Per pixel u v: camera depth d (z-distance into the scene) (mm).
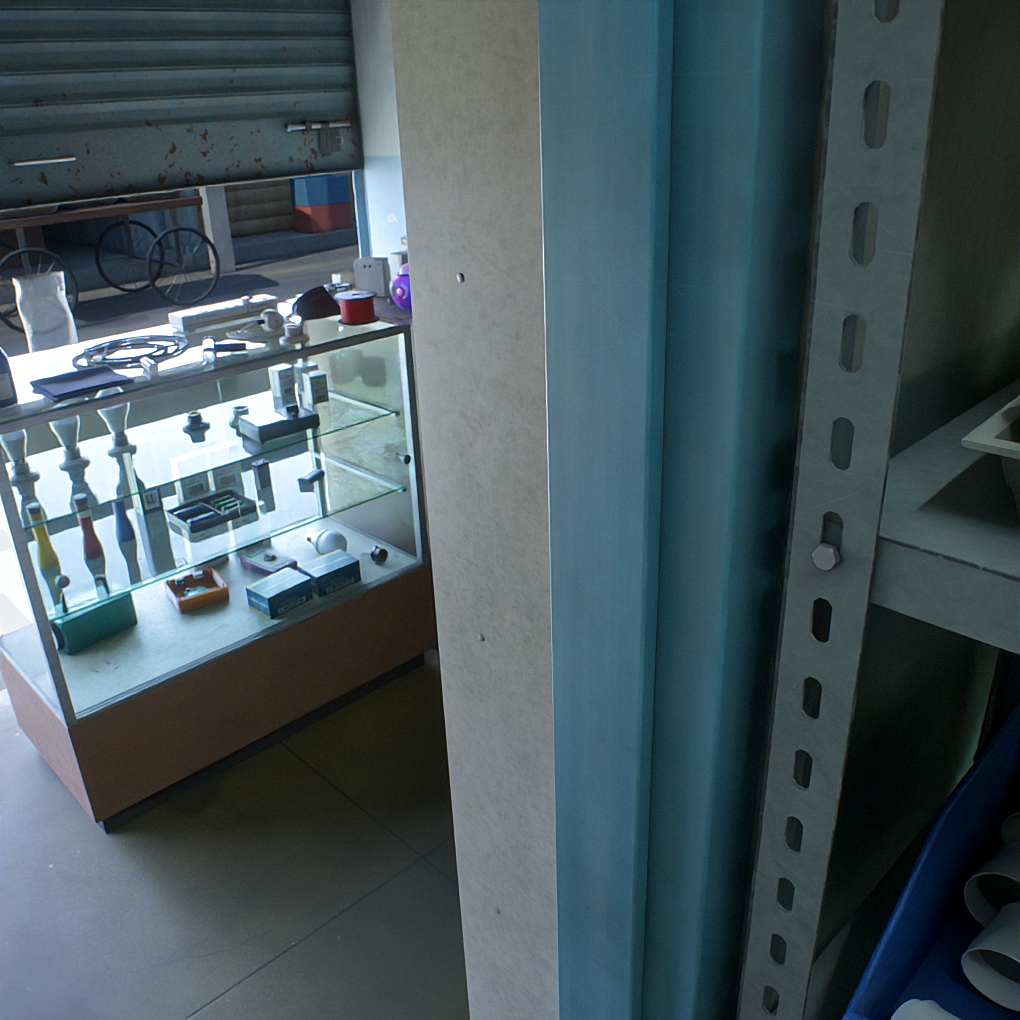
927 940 555
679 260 376
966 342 541
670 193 369
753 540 417
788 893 582
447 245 657
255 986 1532
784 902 509
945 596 349
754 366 377
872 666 575
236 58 2615
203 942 1618
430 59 611
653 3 334
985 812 576
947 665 697
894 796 693
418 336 714
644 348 388
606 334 400
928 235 463
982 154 486
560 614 482
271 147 2758
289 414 2031
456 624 801
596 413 419
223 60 2588
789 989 475
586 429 427
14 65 2222
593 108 368
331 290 2313
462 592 780
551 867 815
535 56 548
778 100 339
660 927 525
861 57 306
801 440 370
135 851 1827
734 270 359
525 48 551
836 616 384
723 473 394
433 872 1757
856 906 705
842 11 305
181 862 1797
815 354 354
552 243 406
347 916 1665
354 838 1846
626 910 523
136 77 2434
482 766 845
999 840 647
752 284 360
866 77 307
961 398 560
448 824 1874
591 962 567
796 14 333
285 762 2069
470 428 703
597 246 389
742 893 528
